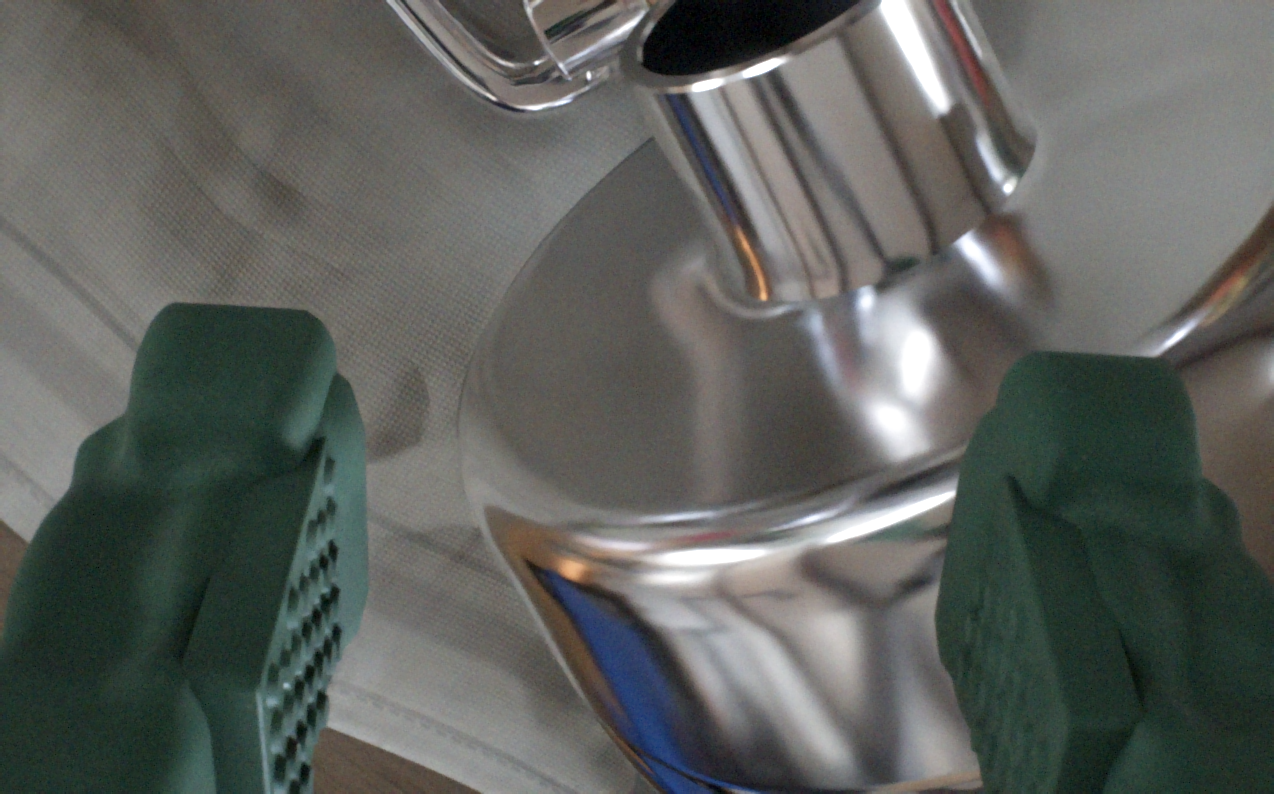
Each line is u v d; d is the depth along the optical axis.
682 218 0.329
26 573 0.136
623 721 0.293
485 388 0.316
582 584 0.271
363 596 0.162
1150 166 0.272
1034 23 0.325
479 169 0.400
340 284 0.408
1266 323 0.241
